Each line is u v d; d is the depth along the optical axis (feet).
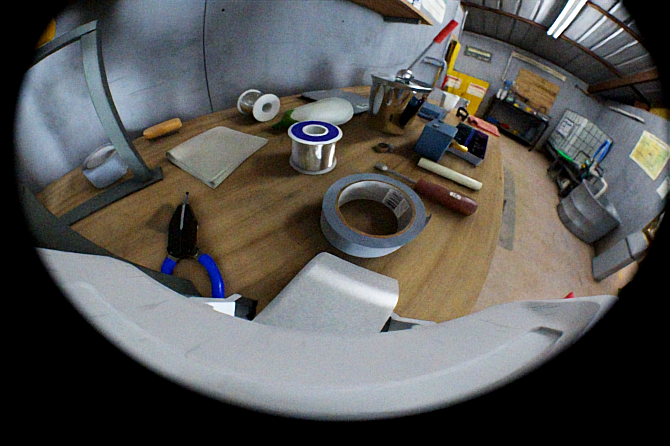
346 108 1.223
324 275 0.250
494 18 5.938
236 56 1.186
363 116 1.596
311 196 0.754
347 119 1.279
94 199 0.328
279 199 0.712
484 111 11.834
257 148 0.976
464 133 1.404
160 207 0.511
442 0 2.759
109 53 0.360
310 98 1.722
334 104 1.188
